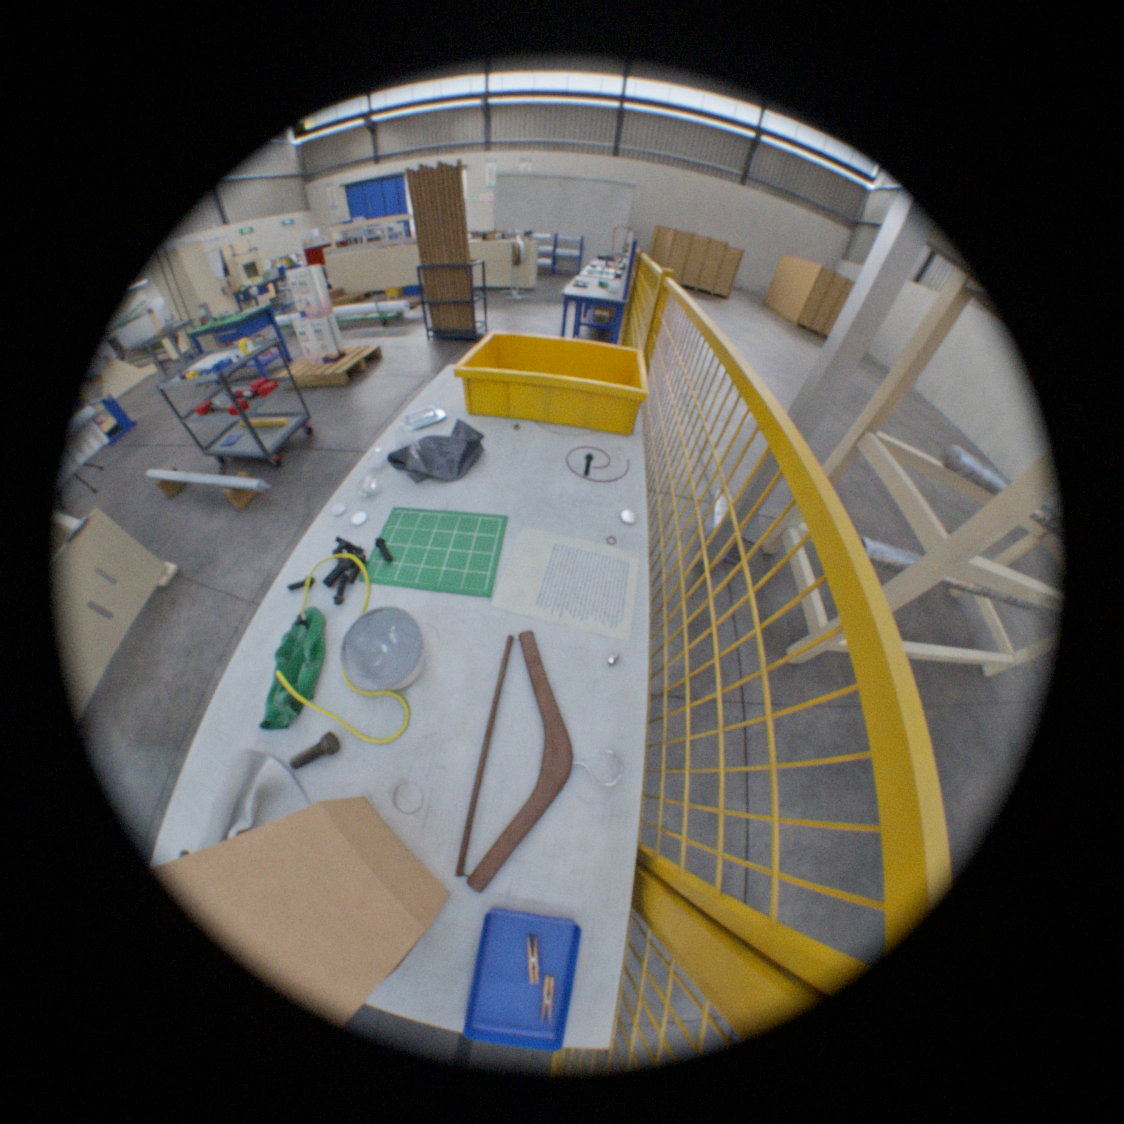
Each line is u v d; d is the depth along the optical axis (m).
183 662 1.093
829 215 8.286
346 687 0.497
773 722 1.222
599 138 8.126
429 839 0.380
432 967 0.269
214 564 1.436
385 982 0.244
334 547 0.664
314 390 2.666
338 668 0.514
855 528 2.058
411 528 0.708
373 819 0.365
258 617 0.545
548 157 8.921
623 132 7.778
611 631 0.605
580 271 7.357
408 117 7.321
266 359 2.884
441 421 0.974
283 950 0.133
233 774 0.341
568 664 0.563
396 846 0.349
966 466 0.650
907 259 0.429
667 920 0.278
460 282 2.884
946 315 0.579
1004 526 0.483
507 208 6.088
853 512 2.177
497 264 4.968
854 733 1.177
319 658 0.506
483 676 0.538
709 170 8.398
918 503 0.781
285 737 0.428
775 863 0.191
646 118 7.147
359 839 0.297
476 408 0.982
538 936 0.310
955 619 1.619
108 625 0.961
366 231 5.647
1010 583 0.637
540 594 0.640
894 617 1.593
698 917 0.240
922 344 0.694
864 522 2.122
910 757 0.116
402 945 0.202
